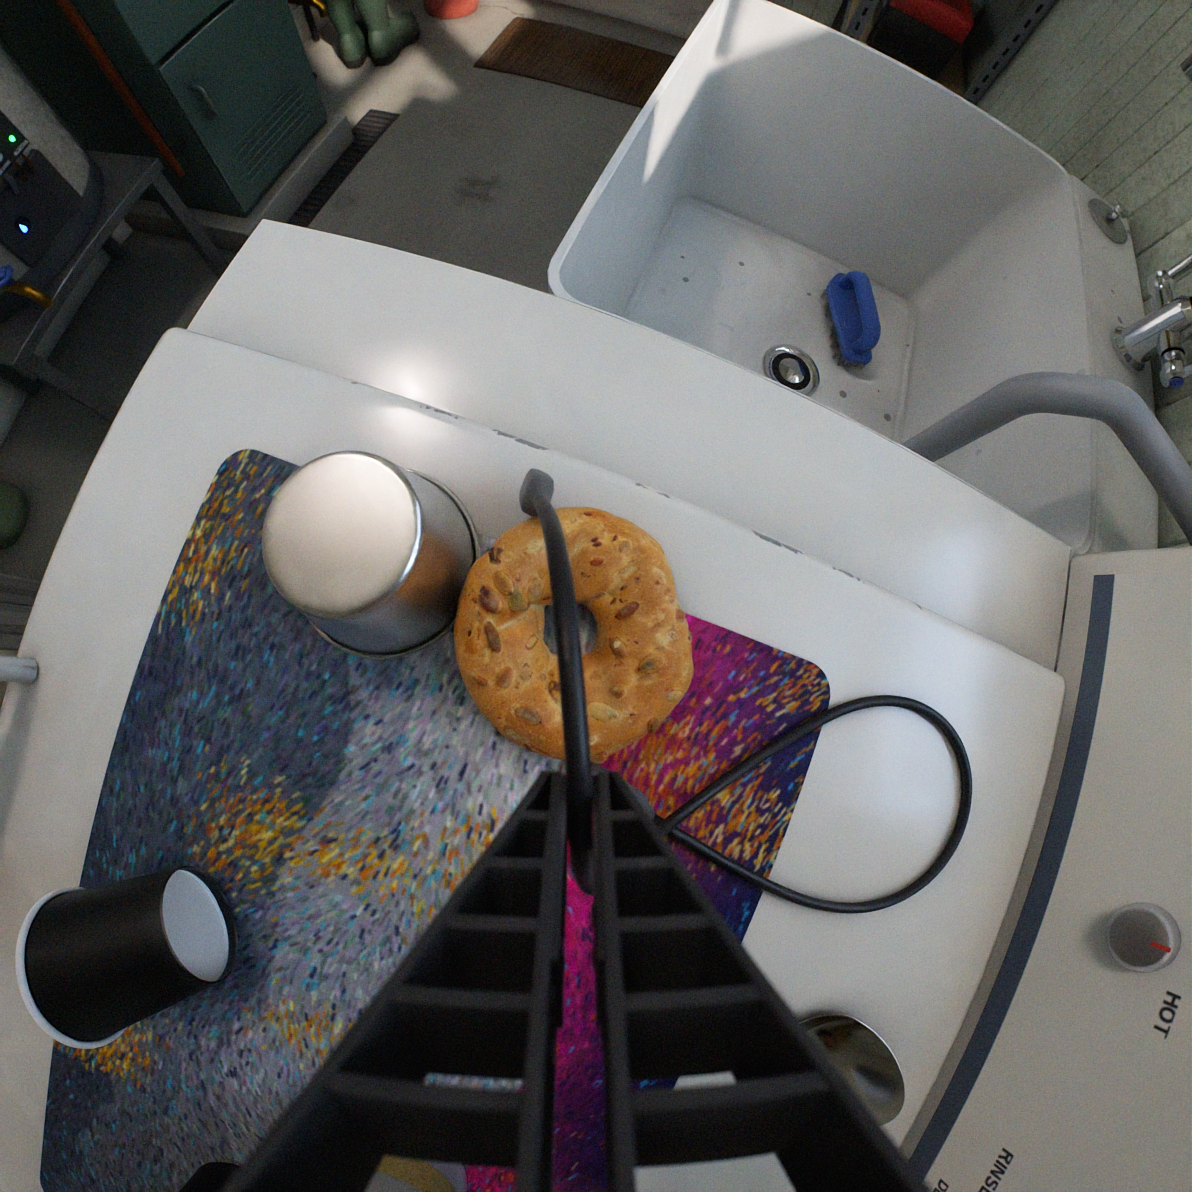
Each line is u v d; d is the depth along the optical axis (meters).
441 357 0.230
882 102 0.452
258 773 0.174
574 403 0.233
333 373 0.223
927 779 0.204
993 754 0.209
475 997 0.052
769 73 0.472
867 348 0.625
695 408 0.240
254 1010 0.159
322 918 0.169
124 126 0.790
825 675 0.203
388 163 1.262
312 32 1.283
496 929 0.062
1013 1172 0.143
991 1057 0.183
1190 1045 0.117
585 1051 0.172
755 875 0.185
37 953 0.107
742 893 0.188
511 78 1.362
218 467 0.188
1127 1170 0.109
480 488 0.199
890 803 0.200
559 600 0.099
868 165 0.537
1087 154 0.504
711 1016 0.052
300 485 0.143
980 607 0.244
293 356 0.222
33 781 0.160
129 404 0.187
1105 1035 0.147
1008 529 0.254
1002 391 0.306
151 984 0.118
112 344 1.100
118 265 1.131
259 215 1.093
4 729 0.161
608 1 1.400
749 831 0.192
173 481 0.185
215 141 0.860
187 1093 0.148
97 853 0.160
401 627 0.164
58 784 0.162
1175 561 0.199
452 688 0.187
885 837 0.198
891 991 0.189
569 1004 0.175
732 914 0.186
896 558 0.242
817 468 0.243
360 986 0.167
